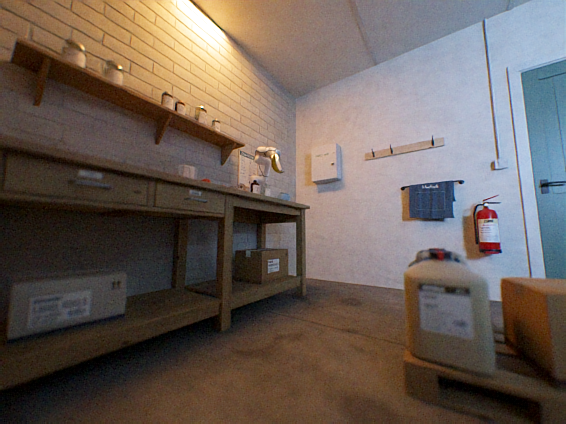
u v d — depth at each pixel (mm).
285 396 791
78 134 1308
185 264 1709
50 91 1222
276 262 1957
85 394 803
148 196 1044
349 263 2735
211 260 2004
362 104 2823
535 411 669
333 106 3055
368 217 2655
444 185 2190
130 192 981
